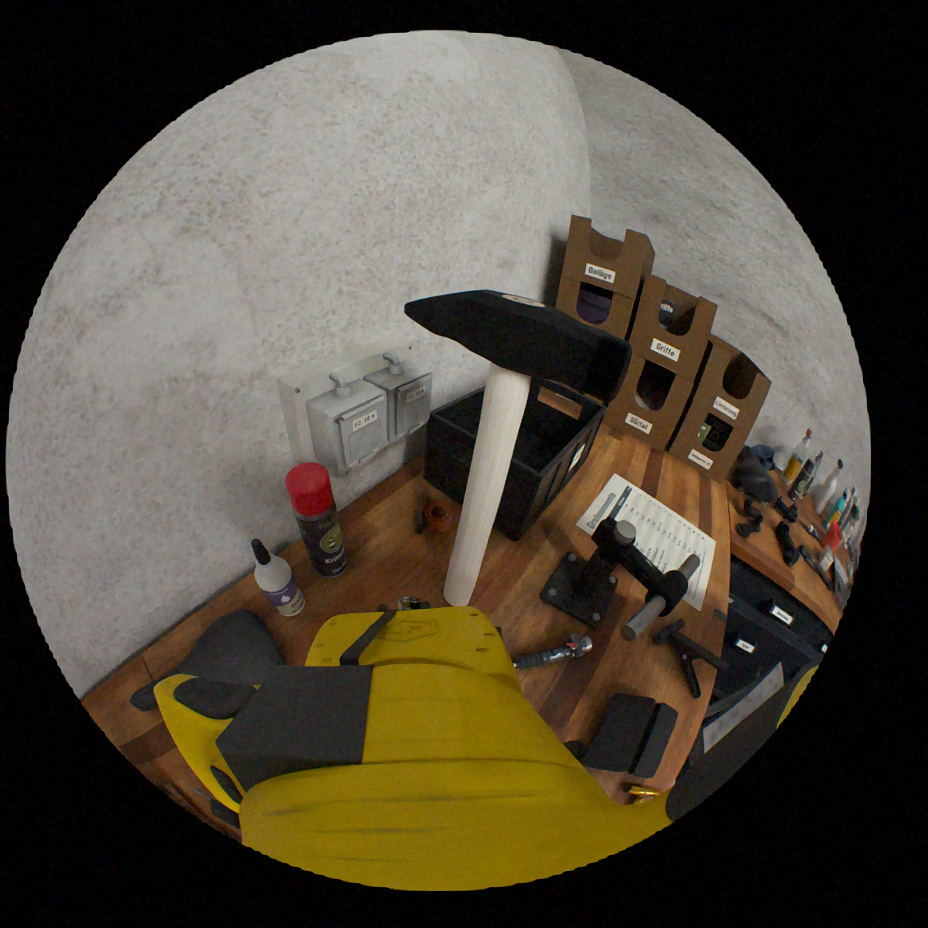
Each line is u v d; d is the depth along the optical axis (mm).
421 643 133
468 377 711
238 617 305
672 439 750
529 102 343
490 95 283
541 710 295
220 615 344
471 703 60
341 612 385
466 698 62
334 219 291
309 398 360
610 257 869
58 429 132
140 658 244
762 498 576
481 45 140
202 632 316
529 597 424
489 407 232
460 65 193
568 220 743
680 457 724
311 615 375
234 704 57
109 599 219
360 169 267
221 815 87
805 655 300
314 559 396
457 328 215
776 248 369
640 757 194
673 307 631
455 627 155
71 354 123
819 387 505
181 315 217
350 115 198
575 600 412
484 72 226
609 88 282
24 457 83
